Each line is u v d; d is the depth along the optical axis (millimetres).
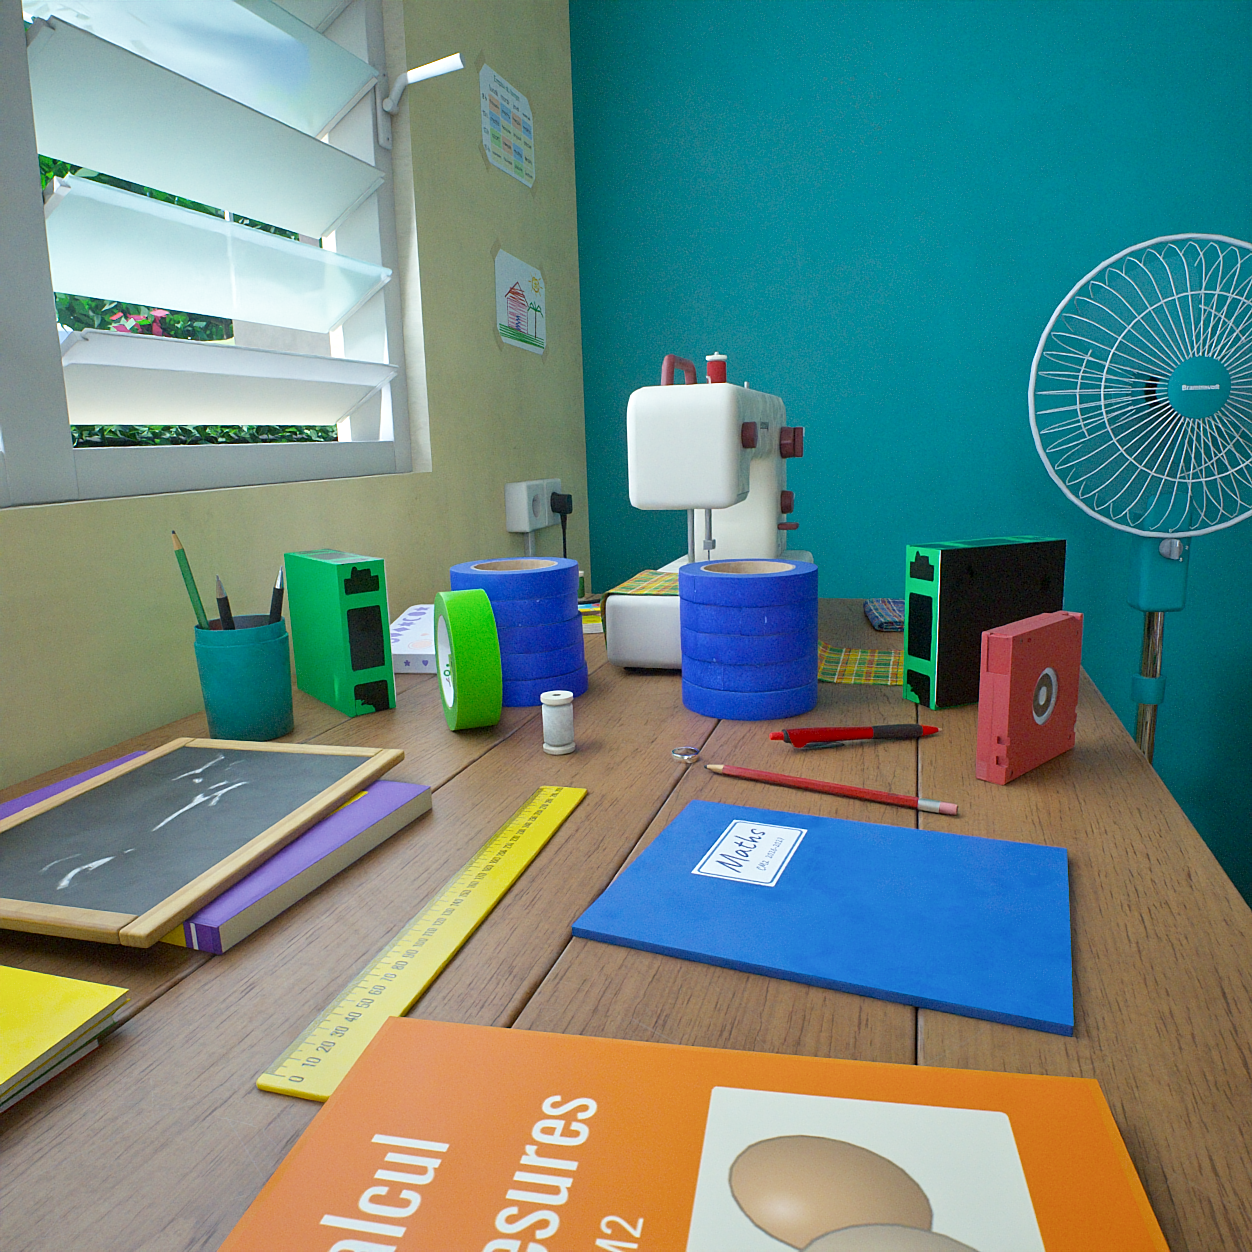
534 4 1589
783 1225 255
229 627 730
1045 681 634
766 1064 324
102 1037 373
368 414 1265
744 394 914
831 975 393
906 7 1575
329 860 507
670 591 923
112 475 814
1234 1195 273
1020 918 432
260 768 629
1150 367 1255
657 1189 270
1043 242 1584
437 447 1315
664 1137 291
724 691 773
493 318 1476
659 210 1769
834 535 1790
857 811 577
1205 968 393
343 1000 389
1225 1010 363
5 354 709
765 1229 254
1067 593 1684
